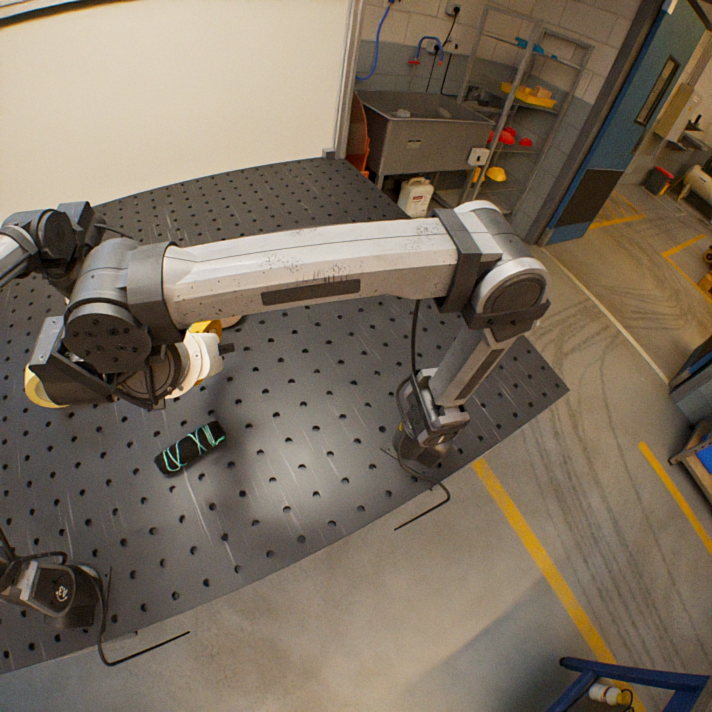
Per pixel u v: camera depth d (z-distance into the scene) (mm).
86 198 845
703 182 4626
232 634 989
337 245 209
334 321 729
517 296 230
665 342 2272
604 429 1708
